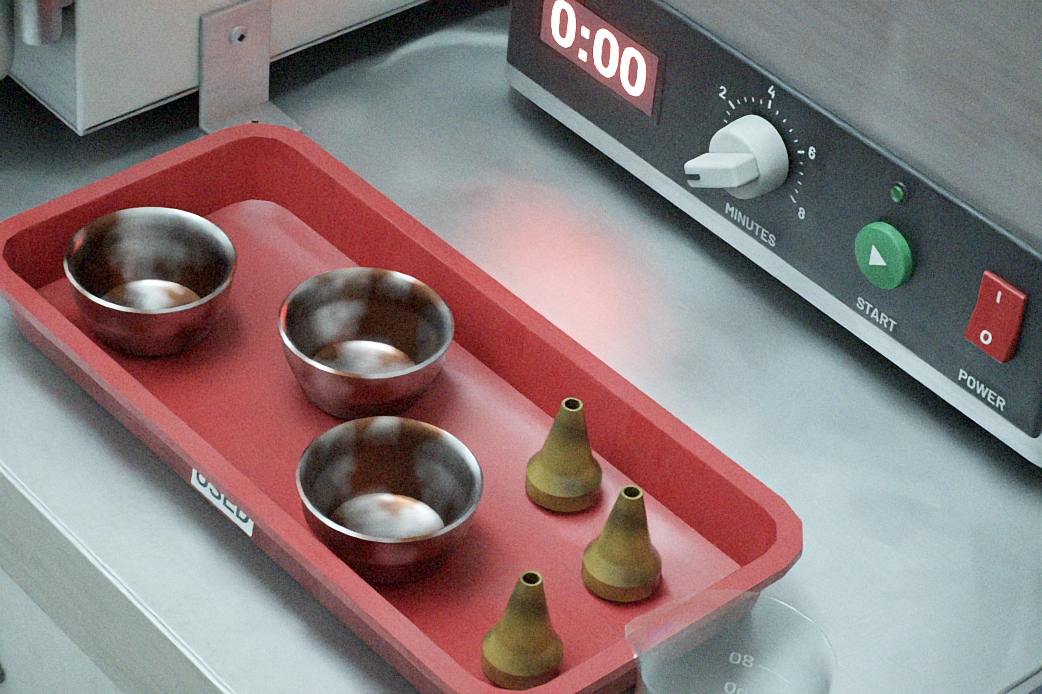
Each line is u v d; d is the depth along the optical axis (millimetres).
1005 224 881
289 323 917
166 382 926
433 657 801
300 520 880
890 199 913
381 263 964
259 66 1040
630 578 856
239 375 931
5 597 1010
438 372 915
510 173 1033
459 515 868
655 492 893
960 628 868
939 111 886
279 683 830
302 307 926
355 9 1062
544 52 1026
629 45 985
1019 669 856
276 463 900
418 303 931
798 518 856
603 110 1012
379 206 961
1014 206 875
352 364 934
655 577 860
